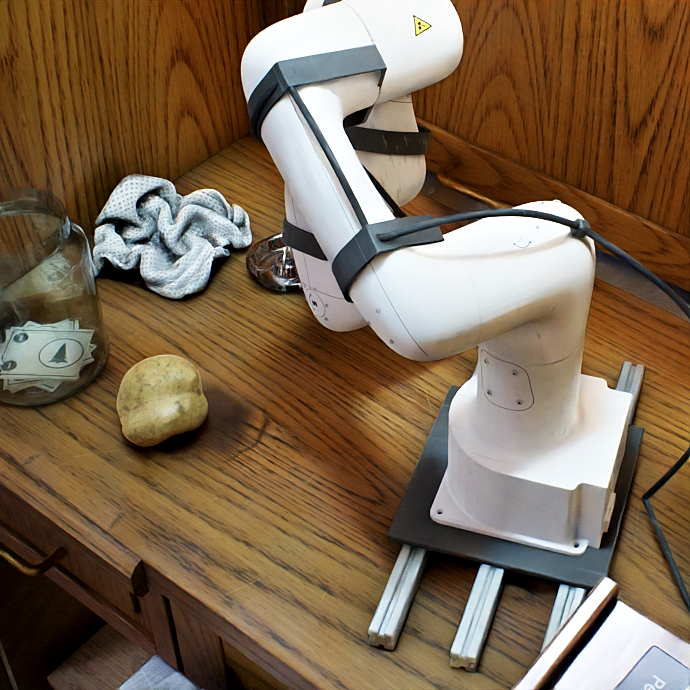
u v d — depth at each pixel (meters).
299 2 1.419
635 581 1.046
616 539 1.051
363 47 0.924
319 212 0.884
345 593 1.030
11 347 1.208
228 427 1.161
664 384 1.218
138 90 1.336
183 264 1.294
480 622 0.989
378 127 1.057
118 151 1.348
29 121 1.234
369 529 1.079
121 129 1.339
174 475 1.117
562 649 0.465
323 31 0.919
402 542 1.042
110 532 1.070
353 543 1.067
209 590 1.028
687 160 1.212
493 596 1.007
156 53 1.336
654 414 1.188
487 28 1.278
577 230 0.903
